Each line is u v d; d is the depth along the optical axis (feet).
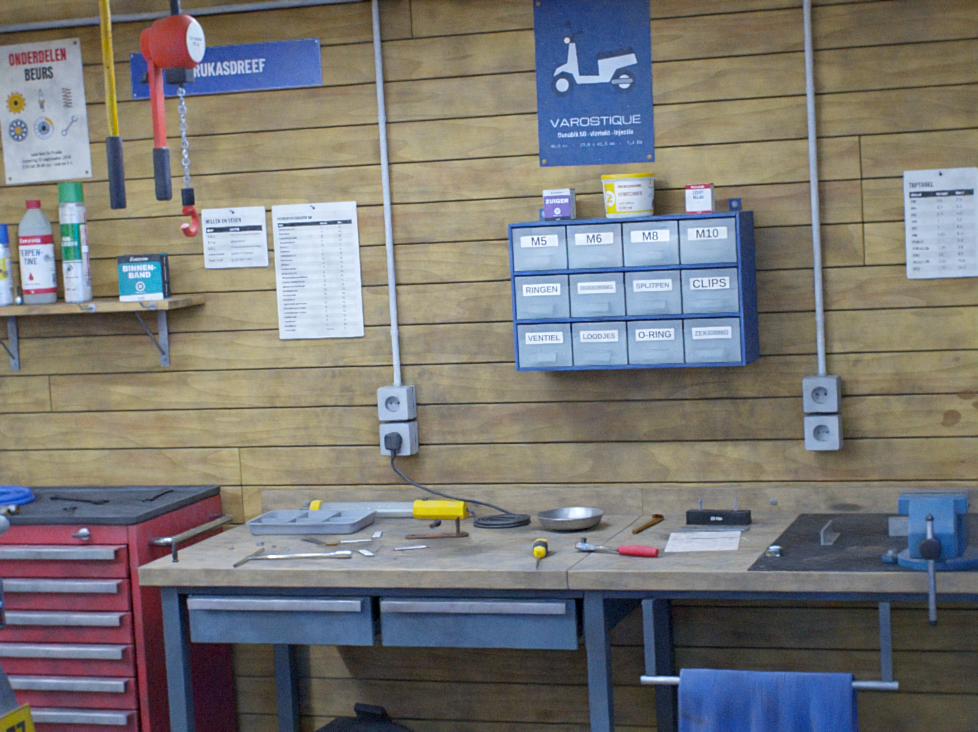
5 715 7.974
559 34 15.026
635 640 15.334
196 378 16.246
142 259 15.820
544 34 15.061
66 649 14.918
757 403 14.861
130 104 16.176
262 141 15.860
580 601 13.647
